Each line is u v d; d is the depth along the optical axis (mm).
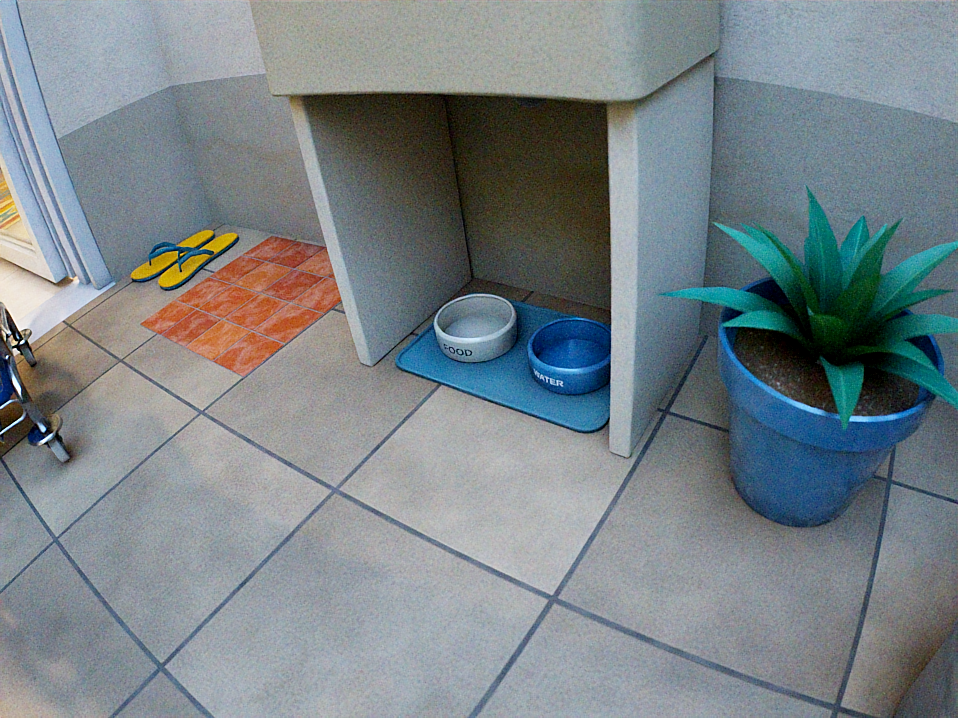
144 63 1306
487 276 1171
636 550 670
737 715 493
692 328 908
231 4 1106
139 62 1293
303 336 1104
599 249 991
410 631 622
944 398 466
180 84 1367
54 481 860
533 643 595
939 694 338
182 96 1391
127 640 623
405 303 1031
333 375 999
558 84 503
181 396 1005
